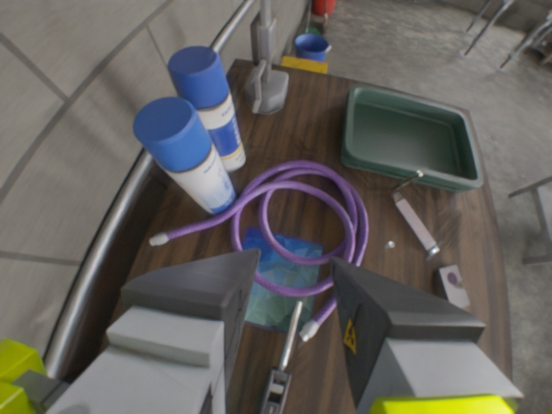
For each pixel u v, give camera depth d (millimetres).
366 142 420
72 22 194
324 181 392
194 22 419
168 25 348
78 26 202
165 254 325
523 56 2300
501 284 327
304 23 2091
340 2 2381
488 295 319
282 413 248
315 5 2096
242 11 594
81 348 297
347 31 2073
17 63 157
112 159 309
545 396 843
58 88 204
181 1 359
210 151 213
